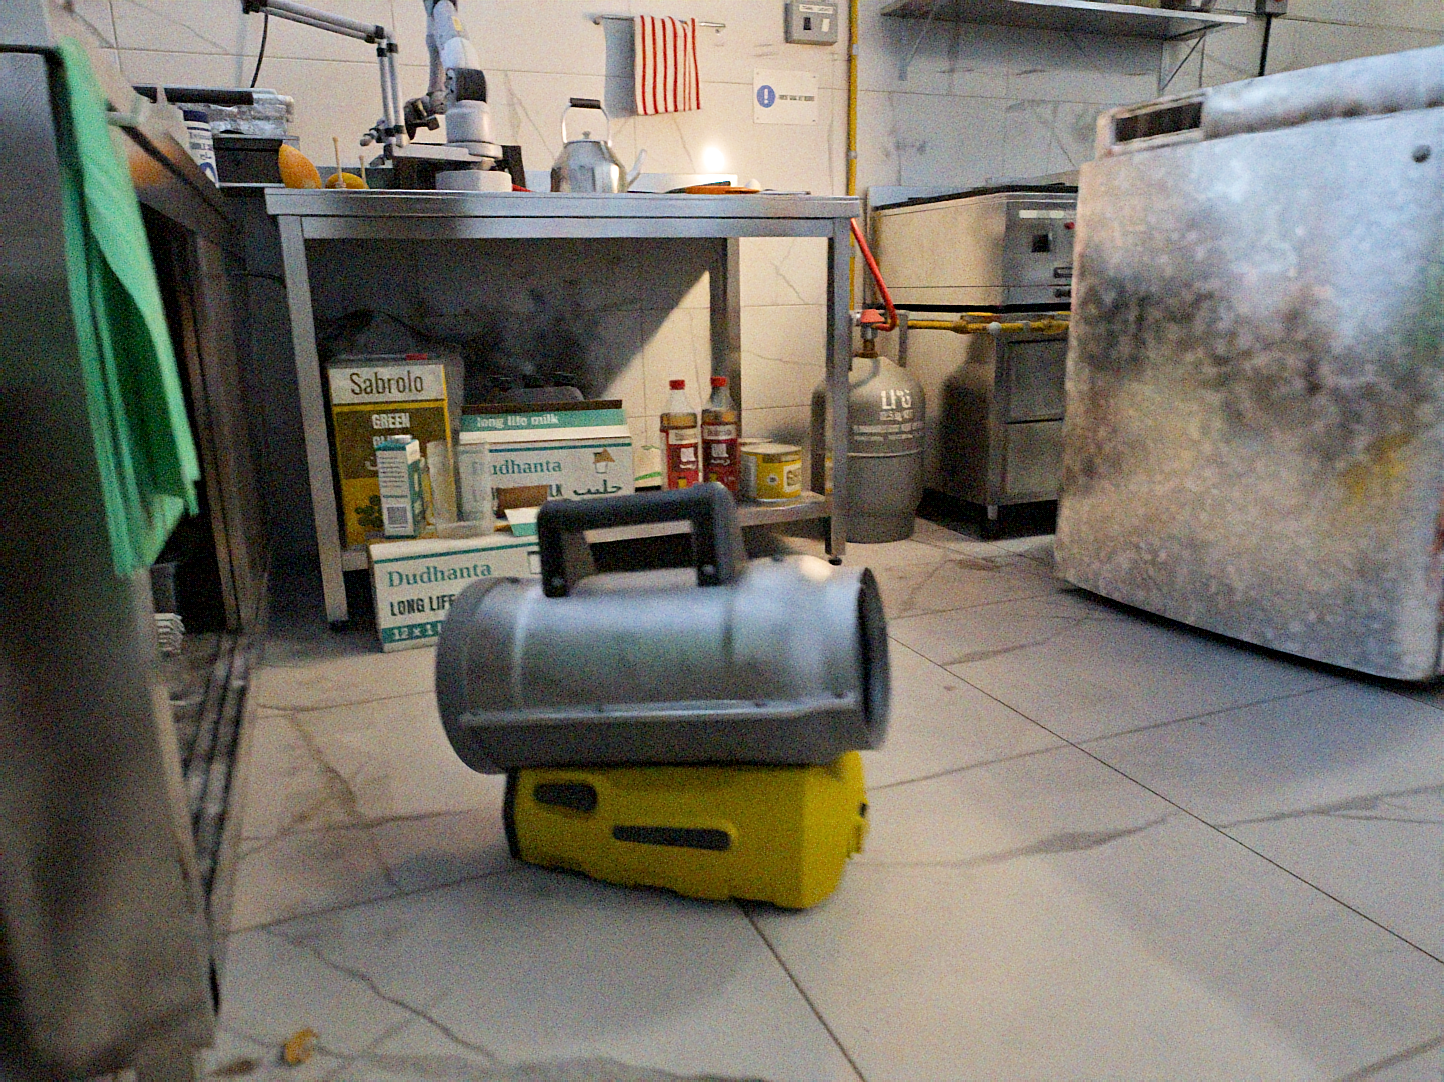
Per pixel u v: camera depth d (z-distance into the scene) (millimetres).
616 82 2645
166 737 725
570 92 2608
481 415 2183
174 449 670
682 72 2612
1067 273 2479
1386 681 1667
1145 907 1083
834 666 983
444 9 2040
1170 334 1796
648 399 2877
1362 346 1530
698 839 1051
